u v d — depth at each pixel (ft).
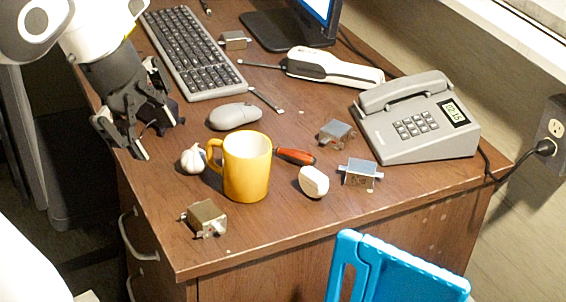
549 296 4.064
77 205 4.744
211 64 4.659
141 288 4.512
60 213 4.670
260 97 4.437
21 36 2.173
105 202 4.802
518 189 4.139
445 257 4.370
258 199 3.574
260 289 3.564
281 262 3.515
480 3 3.899
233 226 3.413
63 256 6.320
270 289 3.608
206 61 4.663
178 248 3.247
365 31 5.311
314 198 3.651
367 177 3.712
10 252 2.264
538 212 4.014
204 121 4.178
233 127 4.070
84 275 6.149
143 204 3.489
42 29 2.233
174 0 5.695
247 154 3.670
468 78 4.337
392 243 3.940
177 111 4.043
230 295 3.467
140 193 3.560
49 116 5.656
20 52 2.210
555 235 3.915
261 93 4.510
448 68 4.499
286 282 3.642
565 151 3.522
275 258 3.470
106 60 2.589
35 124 5.555
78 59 2.553
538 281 4.135
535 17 3.772
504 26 3.648
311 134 4.156
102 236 6.608
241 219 3.462
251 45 5.084
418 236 4.041
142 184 3.623
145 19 5.234
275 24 5.339
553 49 3.468
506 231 4.330
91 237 6.579
